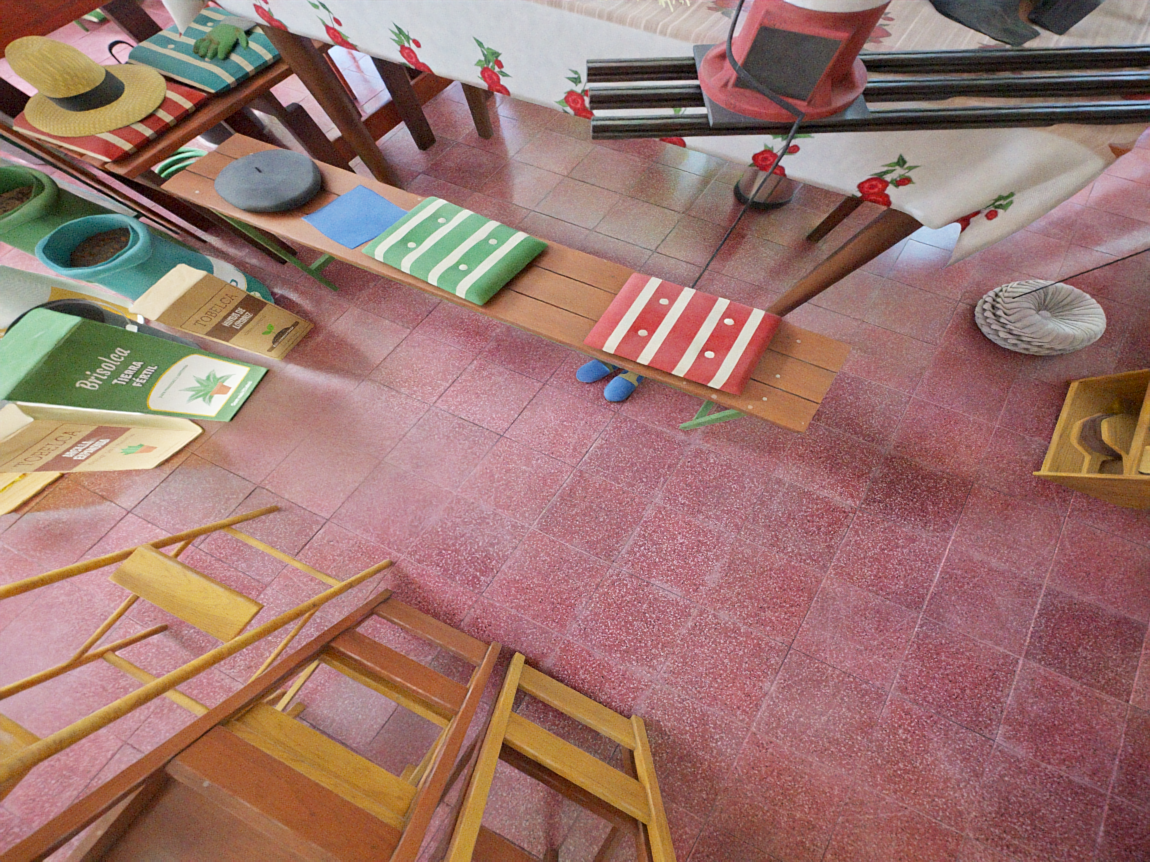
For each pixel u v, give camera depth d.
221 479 1.018
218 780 0.410
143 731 0.839
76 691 0.864
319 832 0.401
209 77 0.846
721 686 0.860
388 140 1.426
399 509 0.990
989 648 0.880
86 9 0.831
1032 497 0.989
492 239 0.688
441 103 1.490
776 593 0.920
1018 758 0.814
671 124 0.378
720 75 0.364
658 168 1.372
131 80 0.822
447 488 1.007
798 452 1.032
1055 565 0.936
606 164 1.379
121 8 0.874
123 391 0.799
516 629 0.899
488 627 0.901
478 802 0.496
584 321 0.669
